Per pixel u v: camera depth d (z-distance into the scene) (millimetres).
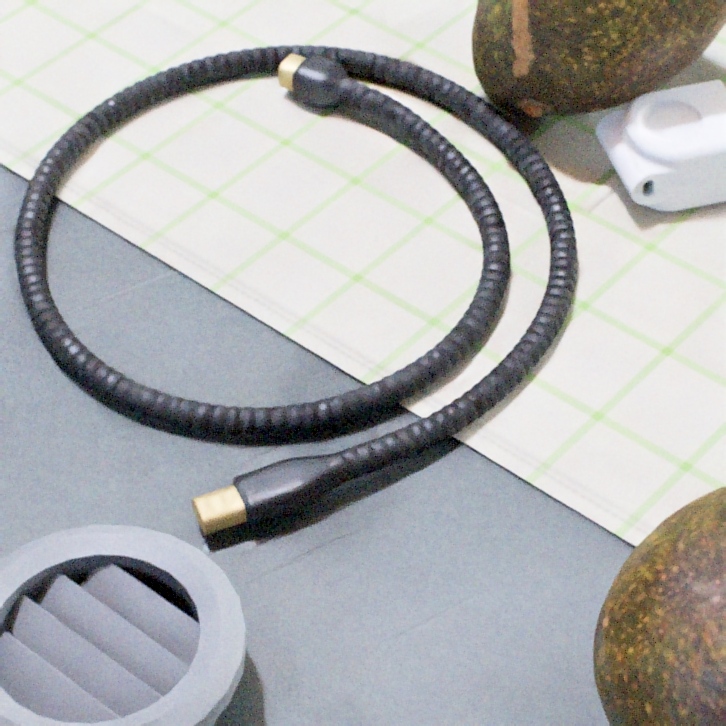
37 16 645
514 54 576
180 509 505
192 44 635
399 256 568
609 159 597
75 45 635
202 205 583
